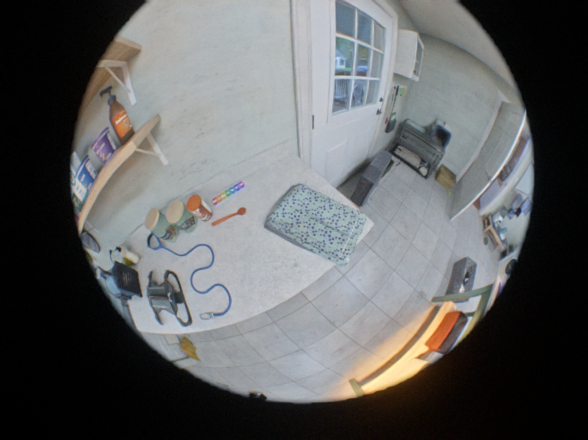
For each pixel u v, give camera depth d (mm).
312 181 633
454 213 1054
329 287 905
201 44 209
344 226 456
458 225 994
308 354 373
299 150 823
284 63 445
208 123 414
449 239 920
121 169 182
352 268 1013
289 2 229
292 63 463
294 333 570
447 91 1008
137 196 280
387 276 884
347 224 460
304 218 484
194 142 413
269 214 477
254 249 416
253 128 561
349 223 462
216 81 338
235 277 335
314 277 348
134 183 255
